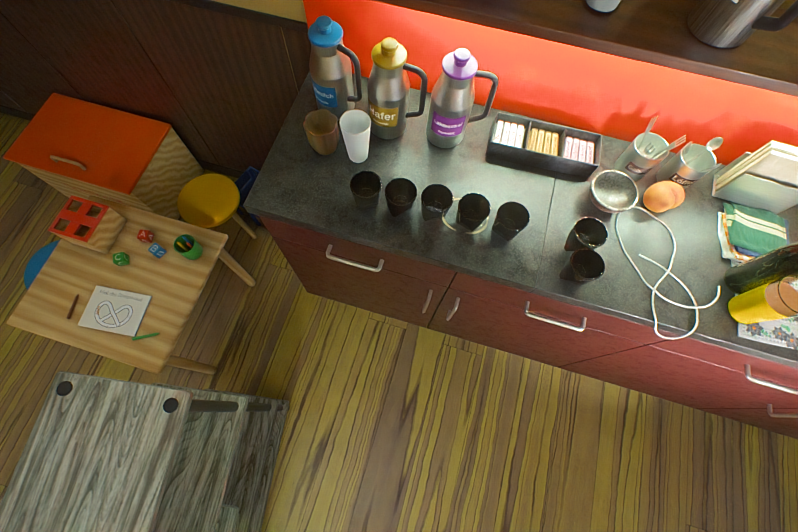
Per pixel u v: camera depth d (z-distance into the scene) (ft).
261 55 4.129
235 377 5.819
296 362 5.908
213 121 5.565
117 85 5.447
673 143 3.231
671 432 5.644
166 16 4.022
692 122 3.340
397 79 3.088
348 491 5.322
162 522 3.354
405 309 5.084
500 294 3.575
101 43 4.720
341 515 5.223
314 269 4.625
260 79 4.474
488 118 3.790
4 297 6.190
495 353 5.999
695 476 5.450
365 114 3.243
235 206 5.738
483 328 4.812
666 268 3.272
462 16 2.462
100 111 5.942
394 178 3.538
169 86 5.111
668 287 3.214
